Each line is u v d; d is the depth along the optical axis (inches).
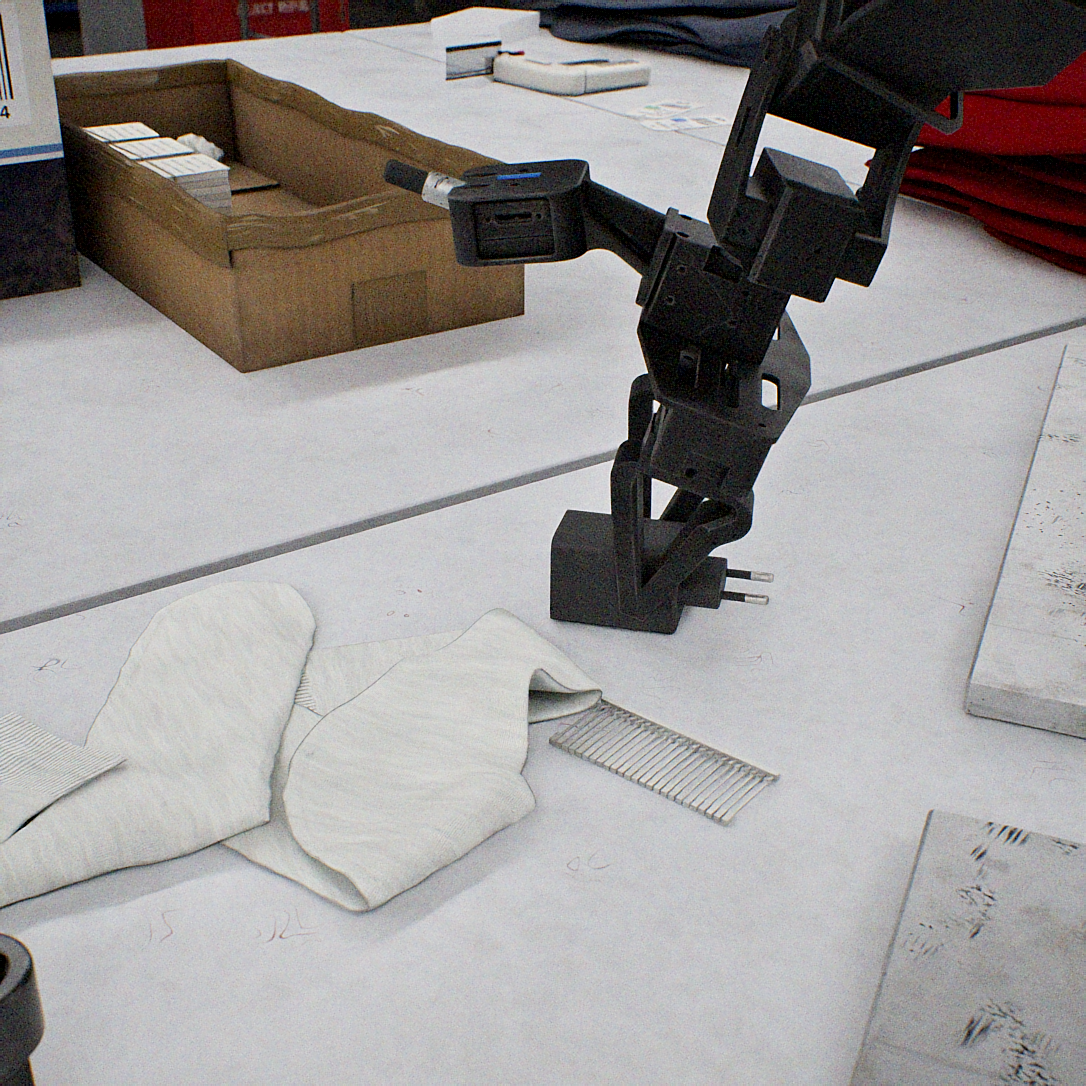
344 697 22.07
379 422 31.43
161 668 22.77
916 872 17.94
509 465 29.59
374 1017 16.70
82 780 19.62
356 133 42.16
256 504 27.99
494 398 32.64
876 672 23.04
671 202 46.89
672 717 21.92
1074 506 26.70
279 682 22.06
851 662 23.28
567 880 18.75
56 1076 15.93
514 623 23.24
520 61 62.24
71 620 24.23
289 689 21.95
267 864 18.85
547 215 20.81
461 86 62.73
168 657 23.05
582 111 58.57
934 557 26.34
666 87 62.86
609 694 22.45
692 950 17.67
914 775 20.73
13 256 37.89
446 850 18.65
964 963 16.60
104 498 28.16
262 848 19.08
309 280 33.82
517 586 25.32
